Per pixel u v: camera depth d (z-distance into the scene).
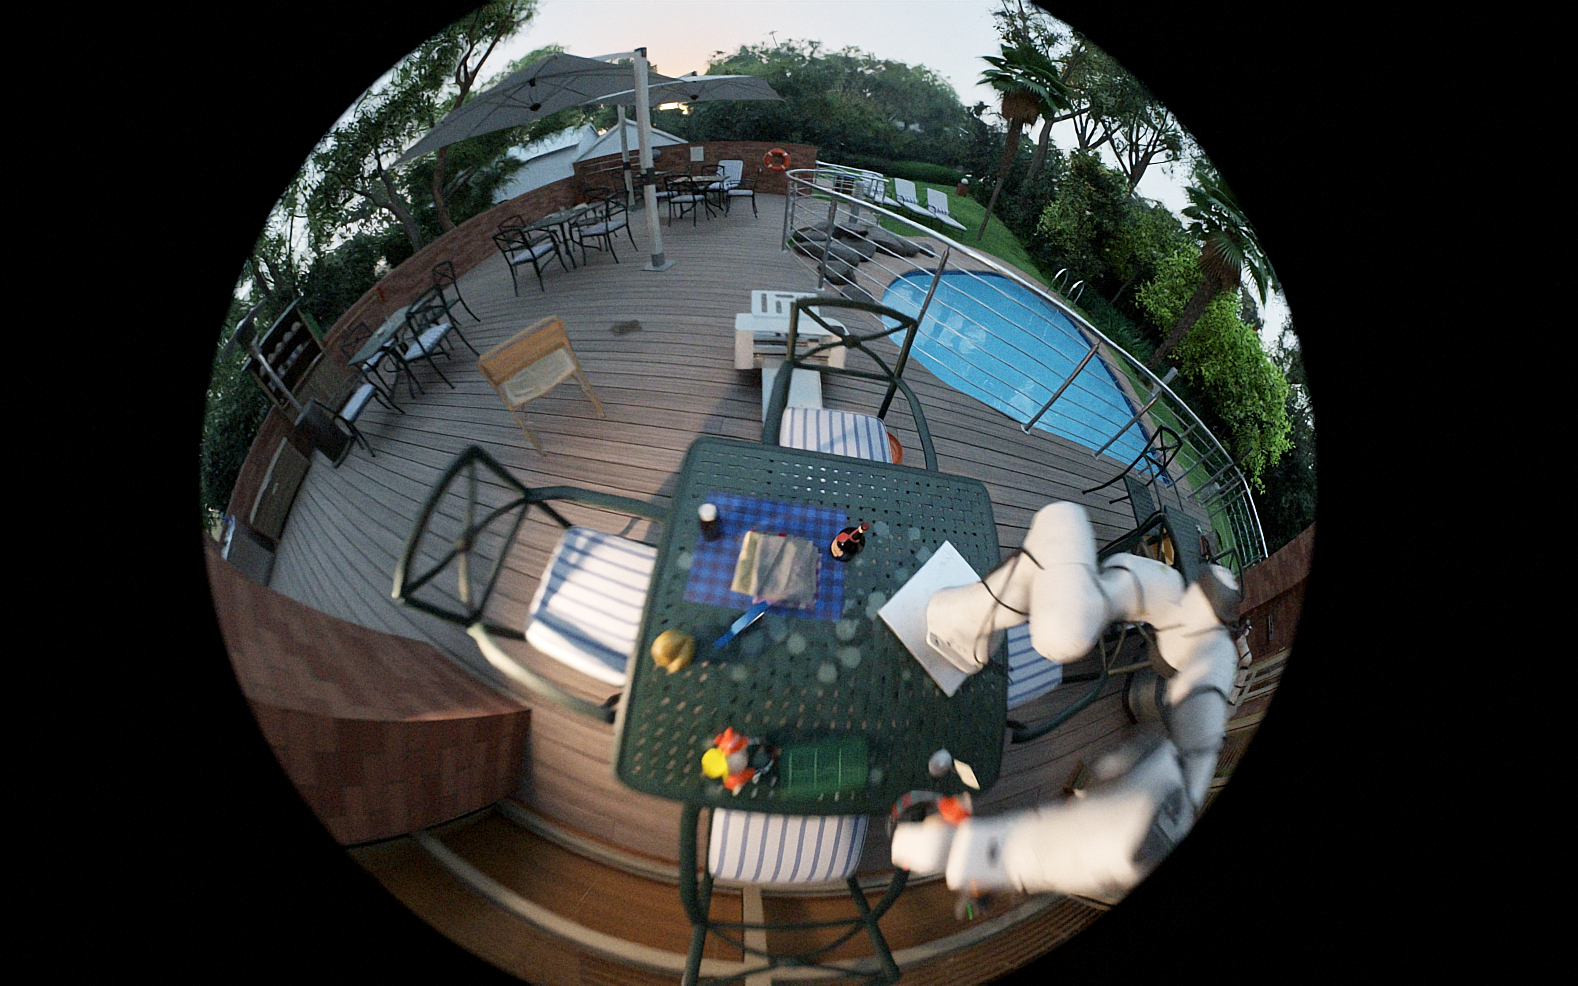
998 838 0.102
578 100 1.721
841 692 0.550
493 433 1.735
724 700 0.536
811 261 3.348
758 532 0.710
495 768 0.647
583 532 0.962
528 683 0.545
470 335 2.444
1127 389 2.960
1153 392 2.802
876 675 0.566
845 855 0.468
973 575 0.669
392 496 1.419
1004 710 0.497
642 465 1.652
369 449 1.513
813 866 0.449
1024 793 0.740
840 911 0.455
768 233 3.810
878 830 0.769
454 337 2.466
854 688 0.554
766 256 3.244
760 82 2.058
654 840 0.724
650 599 0.631
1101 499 1.698
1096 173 2.304
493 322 2.545
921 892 0.479
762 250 3.363
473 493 0.636
